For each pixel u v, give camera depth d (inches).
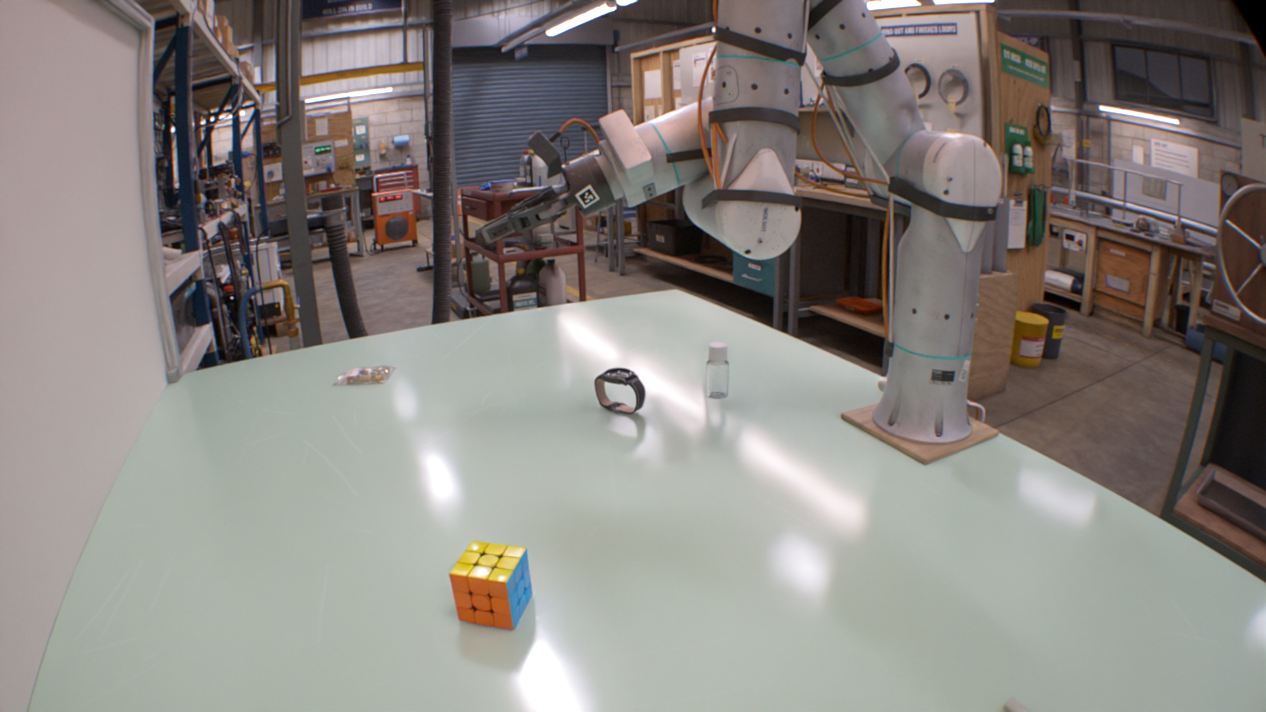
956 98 116.61
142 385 41.91
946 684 18.65
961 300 31.69
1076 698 16.51
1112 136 294.82
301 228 79.11
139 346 42.15
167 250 78.89
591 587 25.21
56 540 22.64
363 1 365.96
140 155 42.96
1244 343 47.49
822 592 24.06
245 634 21.76
